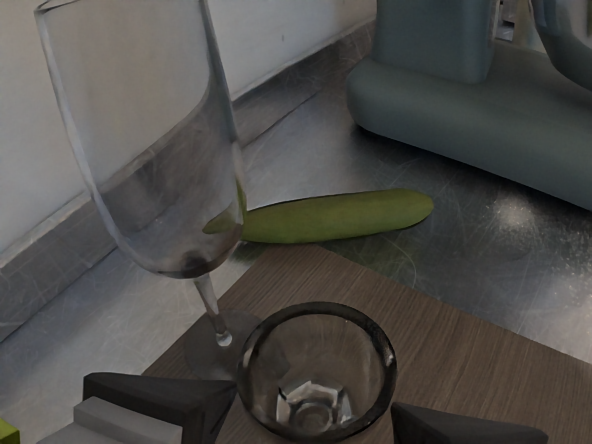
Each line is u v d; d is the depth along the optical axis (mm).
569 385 157
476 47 327
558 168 255
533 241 258
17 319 241
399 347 212
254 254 291
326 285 259
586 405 142
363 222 264
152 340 236
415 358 203
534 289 223
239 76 390
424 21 343
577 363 166
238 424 185
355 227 266
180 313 253
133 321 250
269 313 246
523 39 521
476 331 208
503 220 282
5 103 208
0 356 222
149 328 244
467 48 329
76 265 279
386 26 376
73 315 255
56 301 266
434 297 238
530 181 282
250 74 403
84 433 58
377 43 393
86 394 70
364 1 565
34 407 192
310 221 270
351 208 267
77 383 209
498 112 294
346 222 266
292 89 449
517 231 269
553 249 246
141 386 76
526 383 169
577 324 189
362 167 363
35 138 235
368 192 276
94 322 250
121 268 291
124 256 301
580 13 216
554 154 256
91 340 237
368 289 251
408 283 251
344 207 269
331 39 500
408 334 218
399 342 214
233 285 268
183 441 66
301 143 407
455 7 312
